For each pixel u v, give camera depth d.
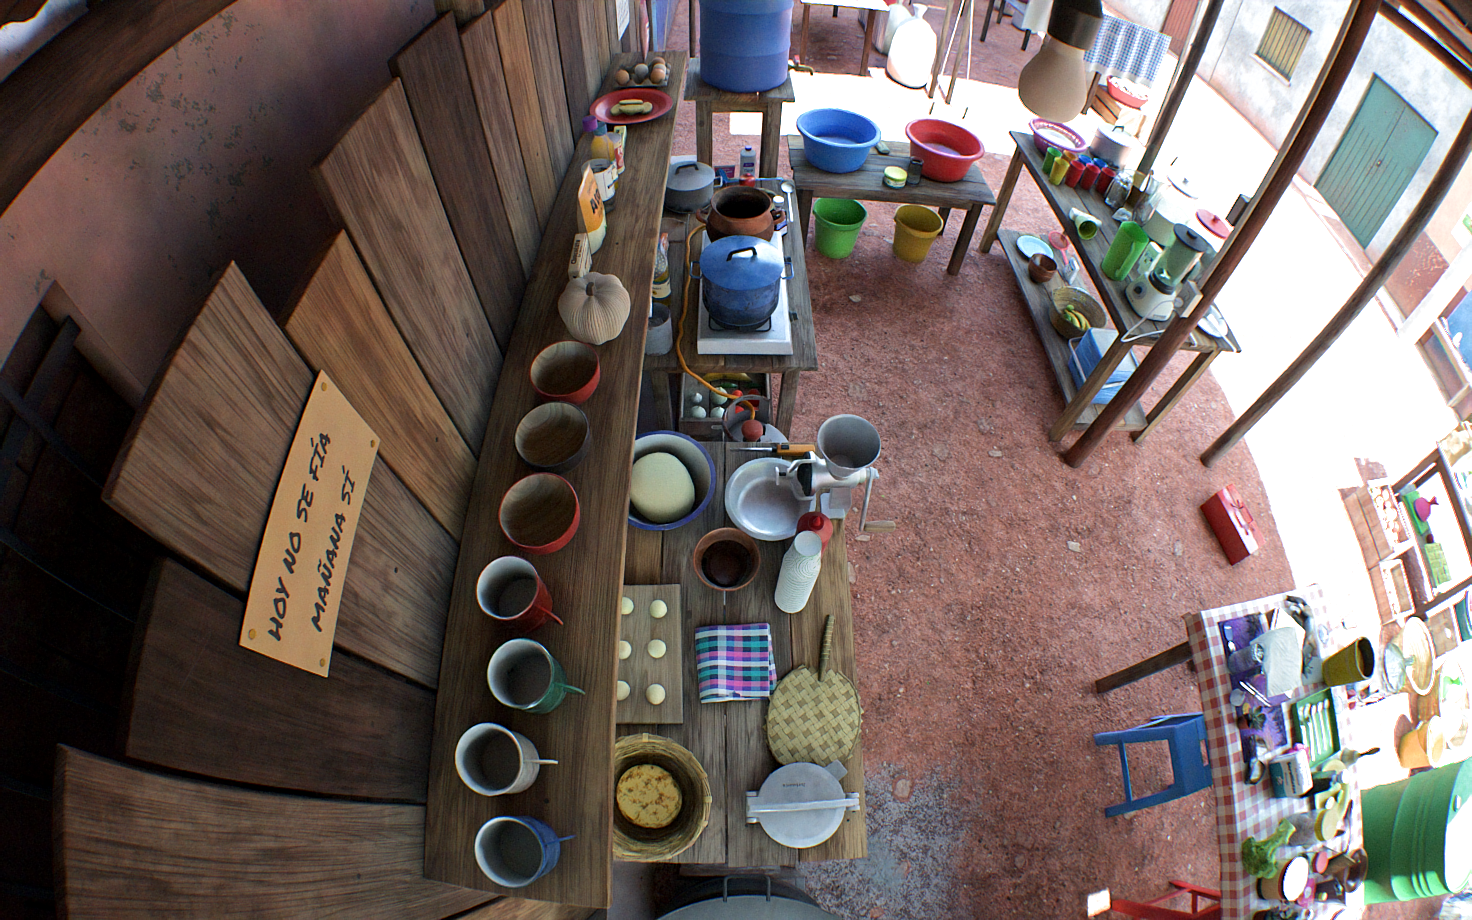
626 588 1.377
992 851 1.641
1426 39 0.691
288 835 0.333
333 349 0.482
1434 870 0.620
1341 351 3.171
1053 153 2.371
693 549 1.456
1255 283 3.461
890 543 2.276
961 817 1.716
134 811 0.180
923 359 2.790
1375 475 2.528
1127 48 2.213
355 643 0.507
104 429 0.384
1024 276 2.941
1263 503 2.400
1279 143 5.368
